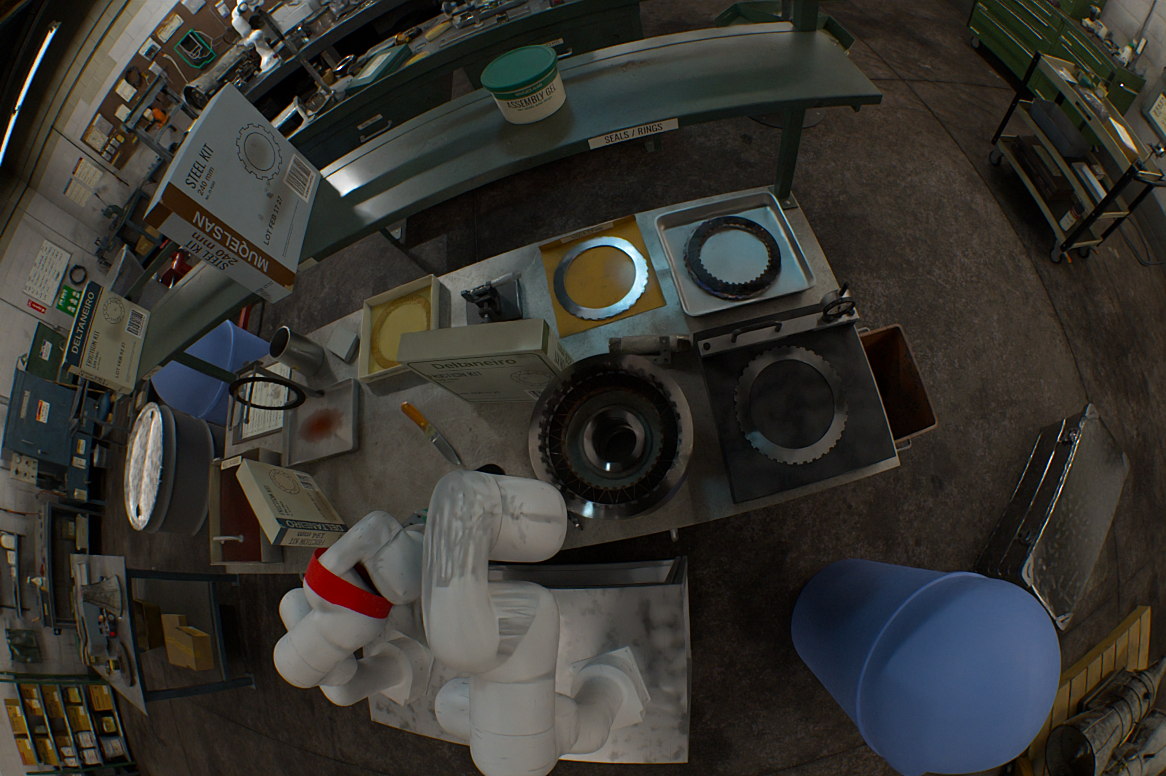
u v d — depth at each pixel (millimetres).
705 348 705
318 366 1024
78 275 3037
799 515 1473
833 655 879
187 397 1260
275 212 482
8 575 1339
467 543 314
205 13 1865
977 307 1463
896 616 689
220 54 2389
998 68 1741
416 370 692
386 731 1568
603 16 1298
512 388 773
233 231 403
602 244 909
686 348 784
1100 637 817
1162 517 783
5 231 1508
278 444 1002
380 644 812
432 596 309
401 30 2686
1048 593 817
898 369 1150
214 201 367
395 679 749
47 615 1593
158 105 2435
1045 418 1240
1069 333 1268
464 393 814
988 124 1658
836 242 1717
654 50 487
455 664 294
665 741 698
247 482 724
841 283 1664
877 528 1378
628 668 728
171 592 1892
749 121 2016
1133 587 790
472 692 317
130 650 1081
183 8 1651
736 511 710
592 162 2153
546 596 363
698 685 1381
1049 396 1253
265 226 462
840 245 1709
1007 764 820
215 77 2160
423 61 465
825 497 1465
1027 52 1268
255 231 443
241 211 415
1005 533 1122
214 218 369
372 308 1028
